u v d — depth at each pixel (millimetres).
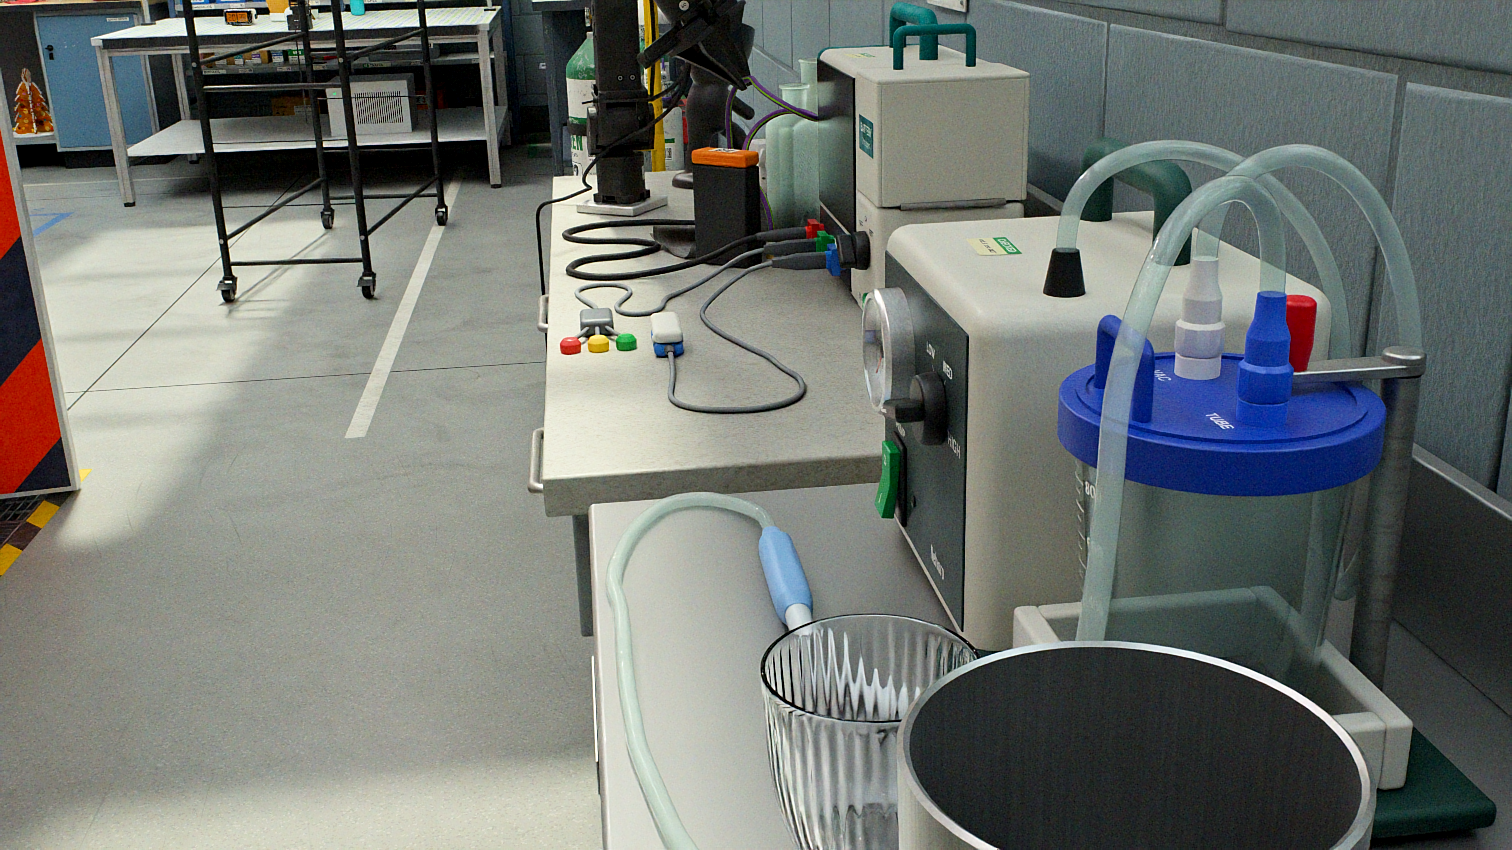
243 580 2866
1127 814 403
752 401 1119
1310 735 357
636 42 1751
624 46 1749
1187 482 538
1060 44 1328
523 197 6671
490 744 2272
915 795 327
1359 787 329
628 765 646
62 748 2298
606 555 858
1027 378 658
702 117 1960
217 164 7857
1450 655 705
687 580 823
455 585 2816
